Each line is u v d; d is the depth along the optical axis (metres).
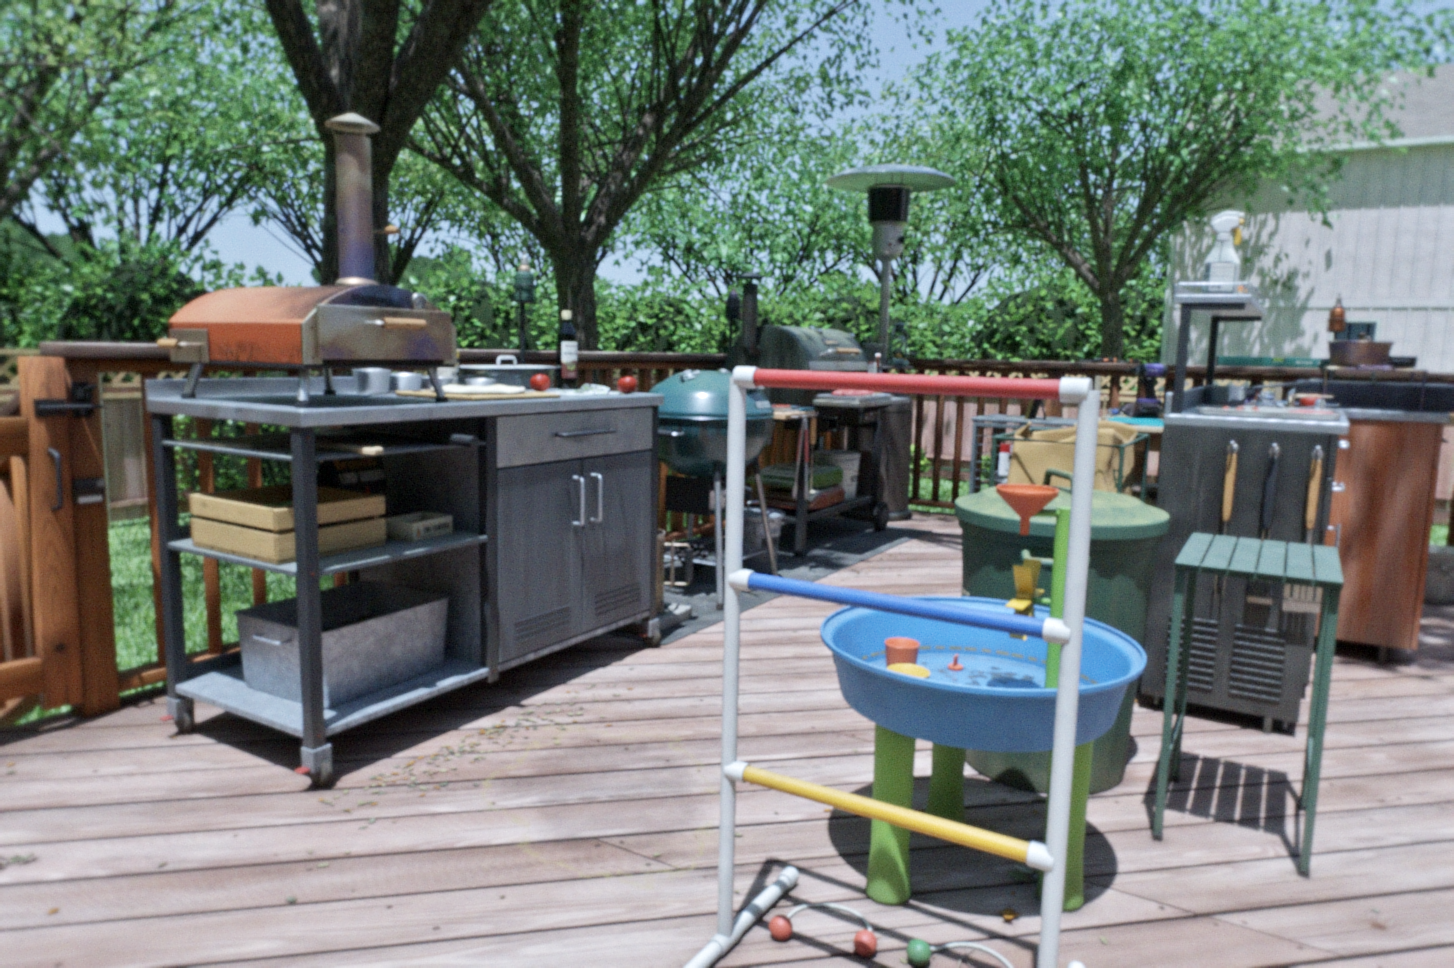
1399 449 3.267
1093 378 5.738
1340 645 3.590
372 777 2.306
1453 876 1.978
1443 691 3.107
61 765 2.336
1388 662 3.395
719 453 3.870
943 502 6.290
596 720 2.697
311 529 2.160
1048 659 1.805
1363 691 3.090
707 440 3.827
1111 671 1.895
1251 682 2.716
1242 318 3.398
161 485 2.425
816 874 1.929
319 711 2.220
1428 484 3.236
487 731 2.593
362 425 2.871
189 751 2.431
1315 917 1.820
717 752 2.503
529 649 2.812
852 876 1.925
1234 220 2.681
